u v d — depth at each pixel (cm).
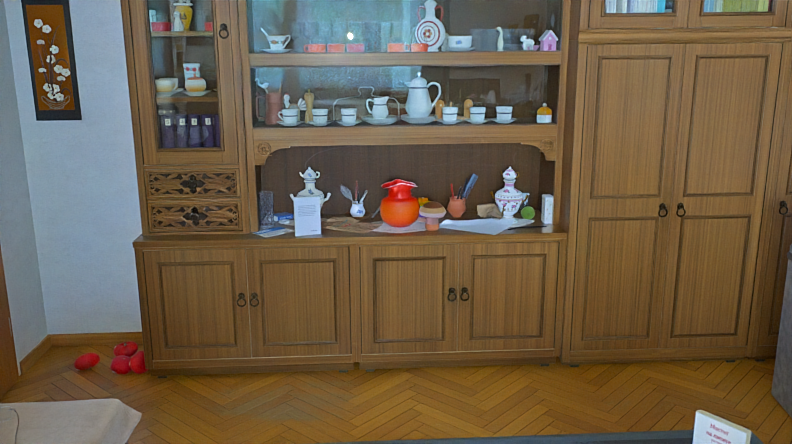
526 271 320.0
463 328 324.8
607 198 311.3
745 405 298.1
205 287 313.4
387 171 348.7
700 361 338.6
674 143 307.8
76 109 333.0
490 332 326.0
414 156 347.7
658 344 329.8
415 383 318.9
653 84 301.2
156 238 311.2
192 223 315.5
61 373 331.2
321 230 322.3
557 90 319.9
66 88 330.0
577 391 310.5
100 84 333.1
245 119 309.0
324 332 321.5
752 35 296.8
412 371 330.2
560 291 323.0
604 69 298.6
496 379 321.9
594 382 318.6
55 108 331.8
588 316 324.6
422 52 307.0
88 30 327.2
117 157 341.4
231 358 322.5
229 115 305.3
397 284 318.0
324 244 311.8
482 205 340.6
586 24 293.7
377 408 297.4
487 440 271.9
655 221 315.4
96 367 336.8
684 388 312.7
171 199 312.4
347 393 310.1
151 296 313.0
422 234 314.5
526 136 317.9
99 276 354.7
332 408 297.6
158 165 309.0
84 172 342.2
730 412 292.7
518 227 323.5
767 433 277.1
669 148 308.2
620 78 299.9
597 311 324.3
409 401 302.9
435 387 314.9
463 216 345.8
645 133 306.0
